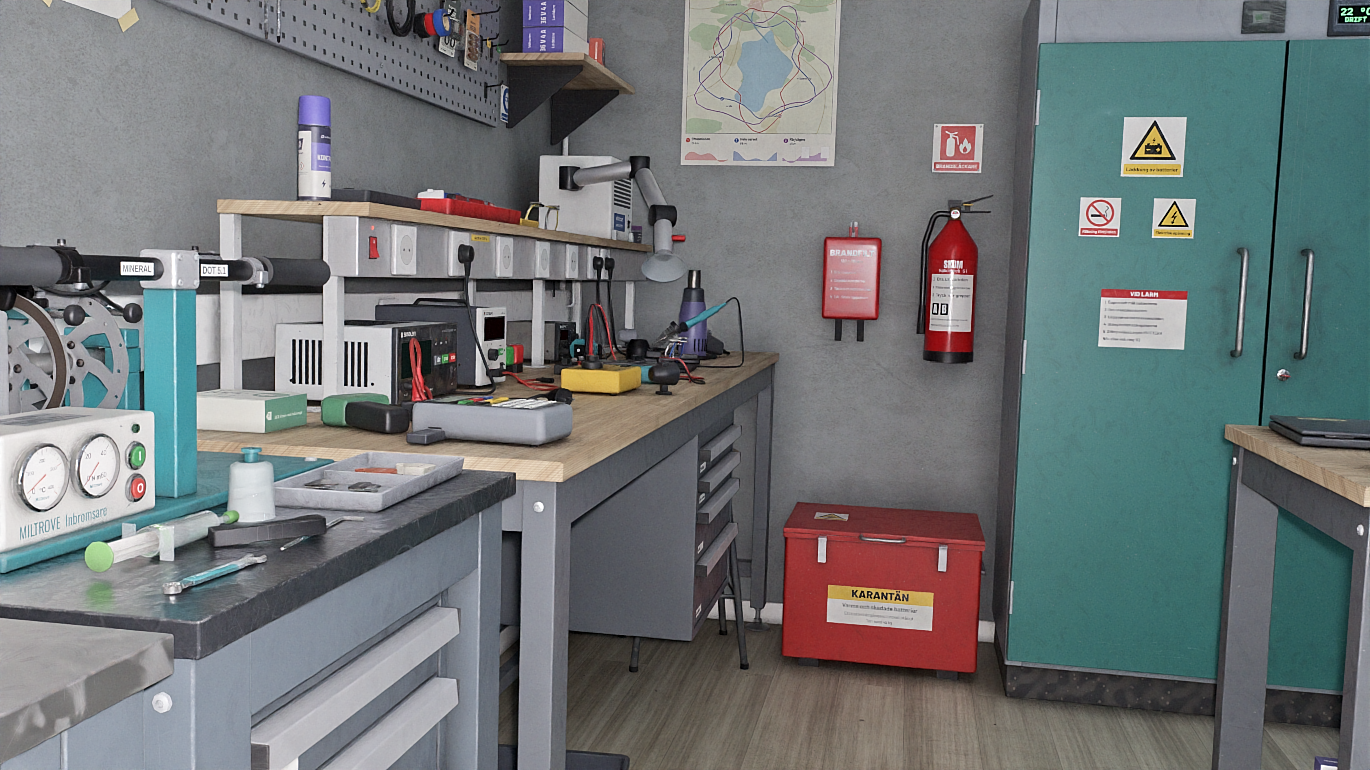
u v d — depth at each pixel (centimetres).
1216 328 300.6
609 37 384.2
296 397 169.1
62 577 85.7
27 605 78.6
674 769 270.5
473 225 226.3
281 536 98.4
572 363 271.3
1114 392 306.5
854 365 377.0
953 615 334.3
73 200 165.1
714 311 315.4
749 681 331.2
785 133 375.5
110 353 132.1
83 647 70.4
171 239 187.0
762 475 374.6
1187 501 305.1
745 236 380.6
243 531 96.8
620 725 296.0
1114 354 305.8
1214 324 300.6
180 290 108.5
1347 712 150.3
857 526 345.4
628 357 324.3
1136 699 318.4
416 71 270.1
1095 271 305.1
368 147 252.2
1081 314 306.6
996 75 361.9
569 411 162.9
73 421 95.6
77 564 89.5
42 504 90.2
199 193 193.7
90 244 168.8
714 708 309.6
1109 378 306.5
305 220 207.6
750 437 385.3
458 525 123.2
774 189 377.6
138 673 70.2
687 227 384.0
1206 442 303.1
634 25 382.3
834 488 381.2
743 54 376.0
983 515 372.8
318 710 97.0
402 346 194.8
